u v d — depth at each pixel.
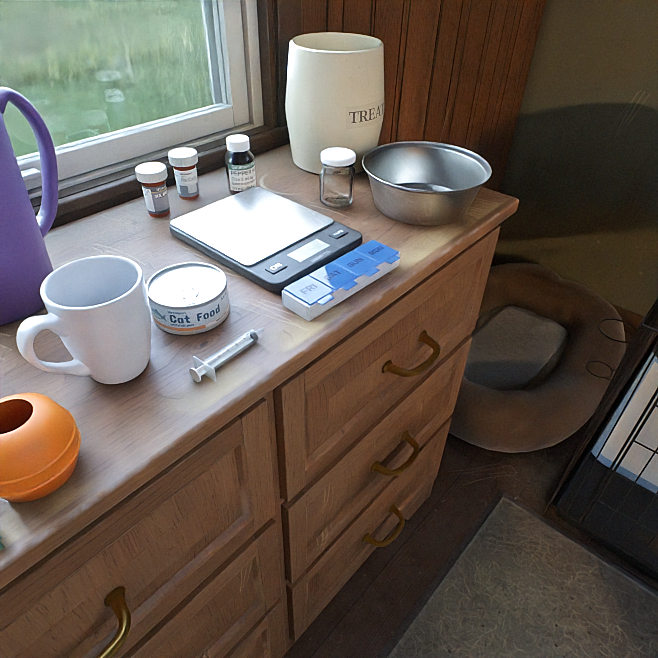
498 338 1.773
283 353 0.542
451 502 1.359
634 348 1.093
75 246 0.698
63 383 0.502
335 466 0.765
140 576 0.514
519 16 1.521
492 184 1.913
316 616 1.025
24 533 0.384
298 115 0.840
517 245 2.057
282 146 0.995
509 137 1.844
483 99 1.576
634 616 1.145
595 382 1.582
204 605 0.659
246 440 0.549
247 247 0.668
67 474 0.405
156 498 0.477
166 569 0.546
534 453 1.486
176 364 0.526
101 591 0.478
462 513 1.335
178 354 0.537
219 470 0.546
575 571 1.219
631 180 1.681
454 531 1.297
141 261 0.673
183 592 0.590
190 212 0.780
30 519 0.393
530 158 1.864
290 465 0.653
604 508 1.335
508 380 1.618
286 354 0.540
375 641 1.101
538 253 2.014
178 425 0.465
